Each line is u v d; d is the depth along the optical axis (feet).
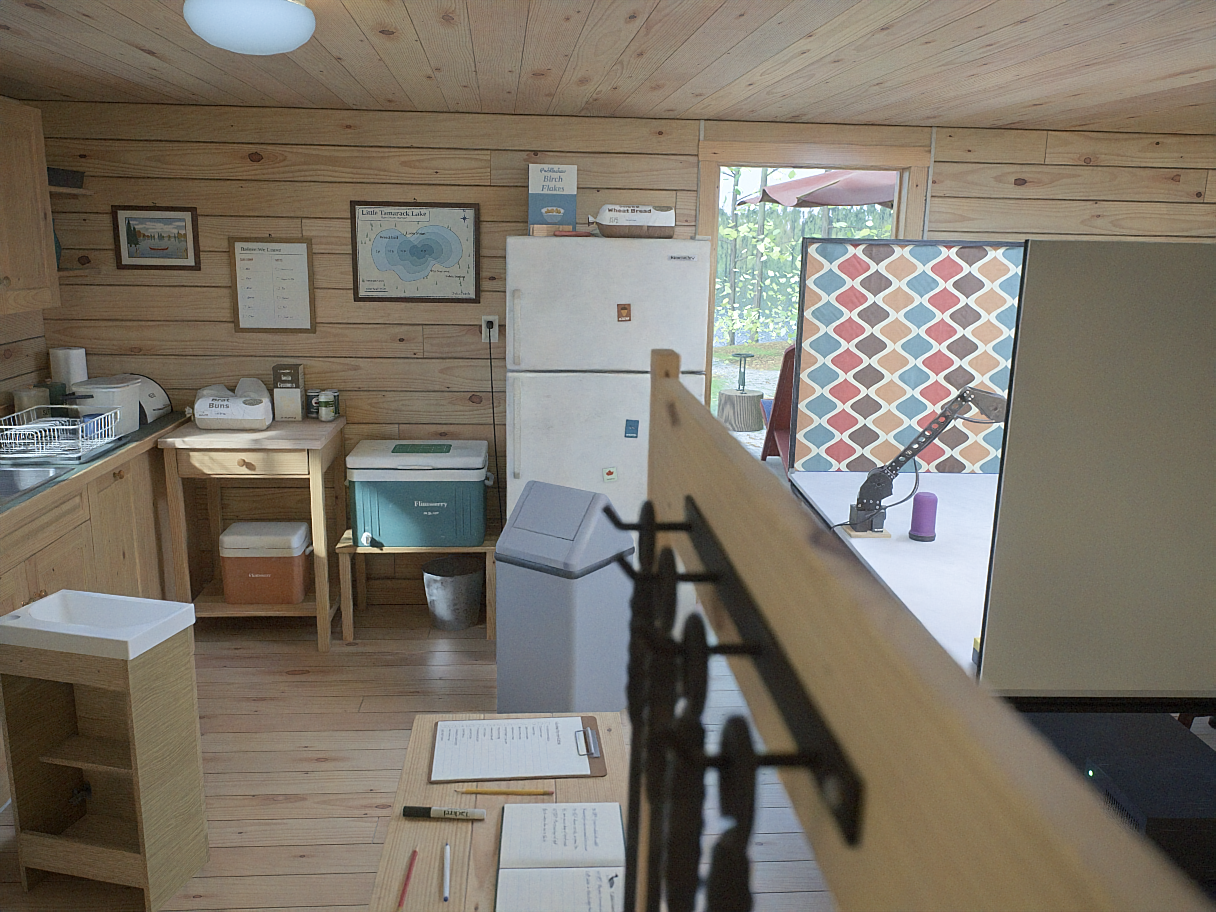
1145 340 6.106
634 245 12.085
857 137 14.287
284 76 10.913
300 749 11.035
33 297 11.635
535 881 4.839
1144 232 14.905
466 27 8.111
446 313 14.424
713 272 15.129
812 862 9.218
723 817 1.188
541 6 7.309
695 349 12.427
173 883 8.571
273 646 13.742
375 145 13.837
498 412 14.807
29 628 7.961
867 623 1.046
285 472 12.981
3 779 9.390
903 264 12.142
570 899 4.713
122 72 10.864
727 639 1.779
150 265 13.923
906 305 12.255
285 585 13.799
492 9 7.440
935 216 14.623
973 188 14.572
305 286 14.169
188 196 13.807
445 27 8.128
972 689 0.889
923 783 0.887
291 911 8.412
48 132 13.492
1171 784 8.186
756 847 9.427
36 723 8.542
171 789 8.453
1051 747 9.852
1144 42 8.156
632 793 2.186
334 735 11.356
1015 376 6.134
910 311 12.273
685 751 1.130
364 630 14.356
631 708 2.131
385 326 14.403
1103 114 12.679
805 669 1.271
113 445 11.911
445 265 14.245
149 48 9.364
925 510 9.755
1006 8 7.076
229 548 13.633
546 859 5.017
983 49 8.589
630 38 8.425
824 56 9.084
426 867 4.987
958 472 12.757
